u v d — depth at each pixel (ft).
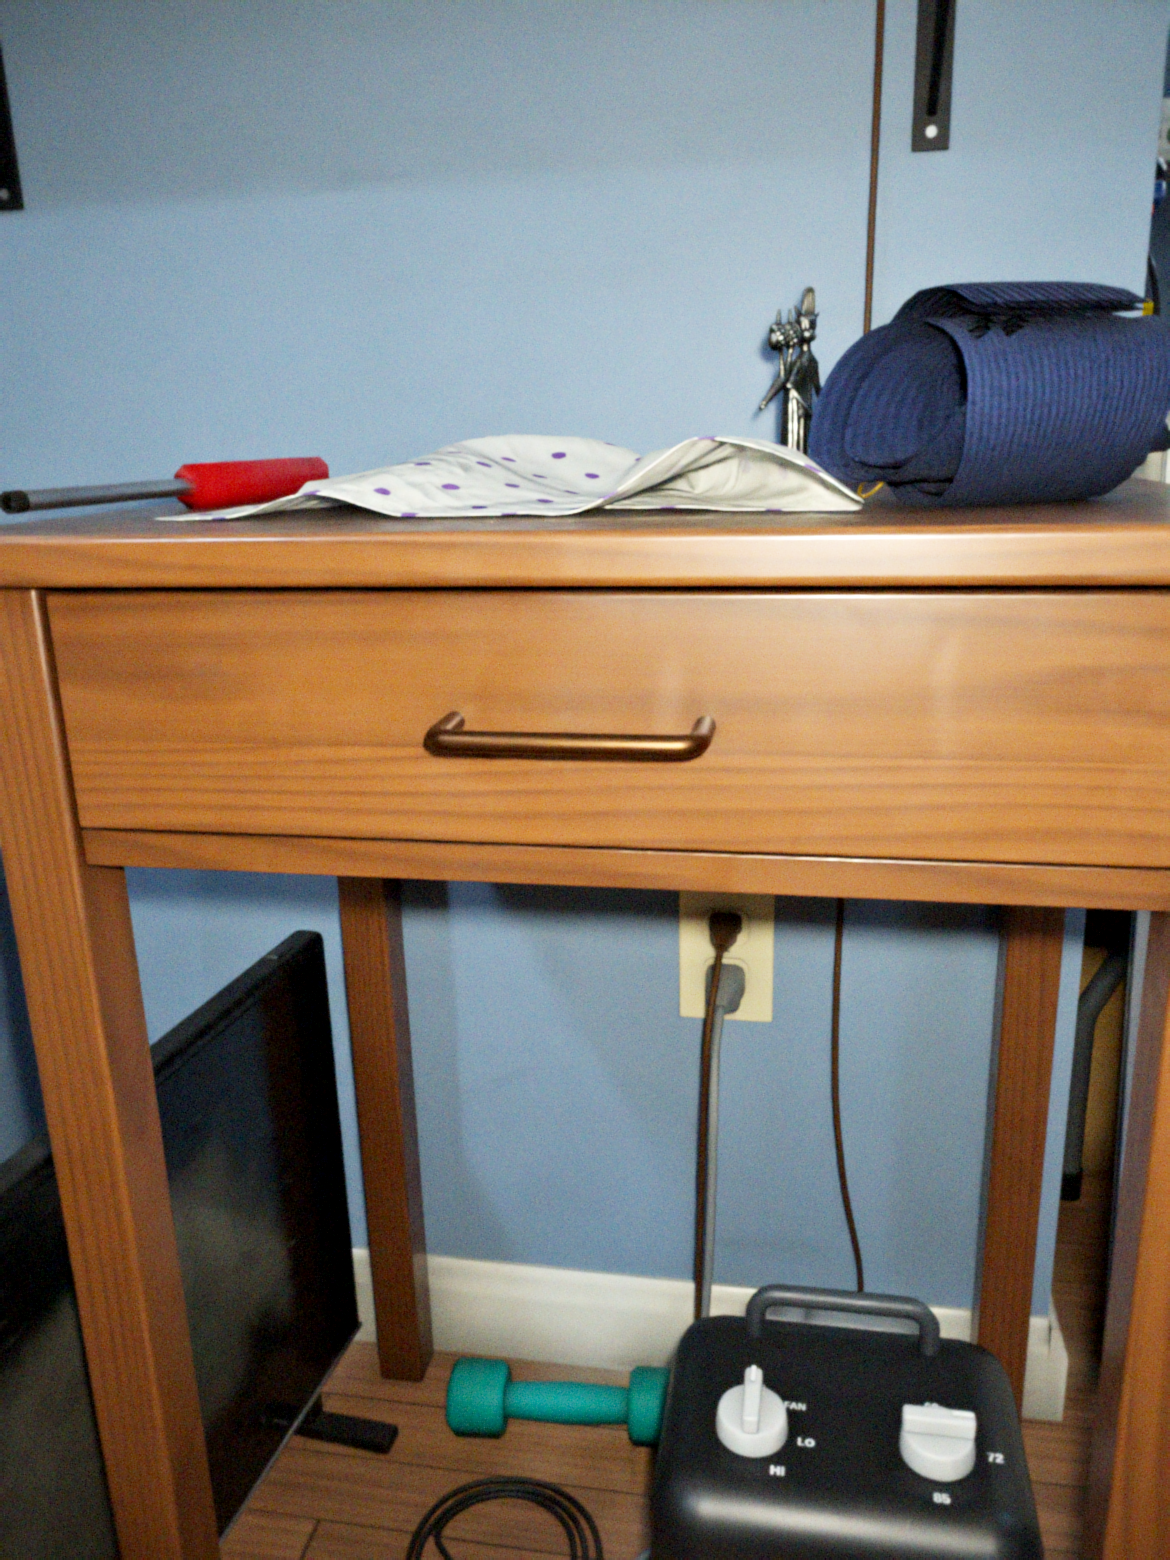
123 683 1.587
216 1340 2.611
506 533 1.398
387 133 2.573
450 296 2.642
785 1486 2.019
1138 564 1.281
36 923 1.708
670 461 1.545
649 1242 3.221
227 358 2.769
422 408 2.720
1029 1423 3.088
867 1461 2.056
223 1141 2.599
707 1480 2.037
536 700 1.491
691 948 2.947
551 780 1.516
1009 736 1.399
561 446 2.086
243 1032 2.655
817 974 2.924
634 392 2.628
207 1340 2.577
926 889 1.481
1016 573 1.305
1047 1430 3.065
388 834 1.578
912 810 1.444
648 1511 2.865
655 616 1.435
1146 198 2.355
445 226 2.604
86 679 1.595
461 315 2.649
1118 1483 1.642
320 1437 3.078
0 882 3.278
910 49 2.357
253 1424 2.781
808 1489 2.012
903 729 1.419
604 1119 3.142
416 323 2.671
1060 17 2.298
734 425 2.609
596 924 2.993
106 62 2.637
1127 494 1.748
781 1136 3.062
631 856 1.539
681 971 2.969
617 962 3.011
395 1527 2.841
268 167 2.636
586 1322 3.273
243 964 3.210
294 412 2.775
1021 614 1.360
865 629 1.395
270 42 2.565
